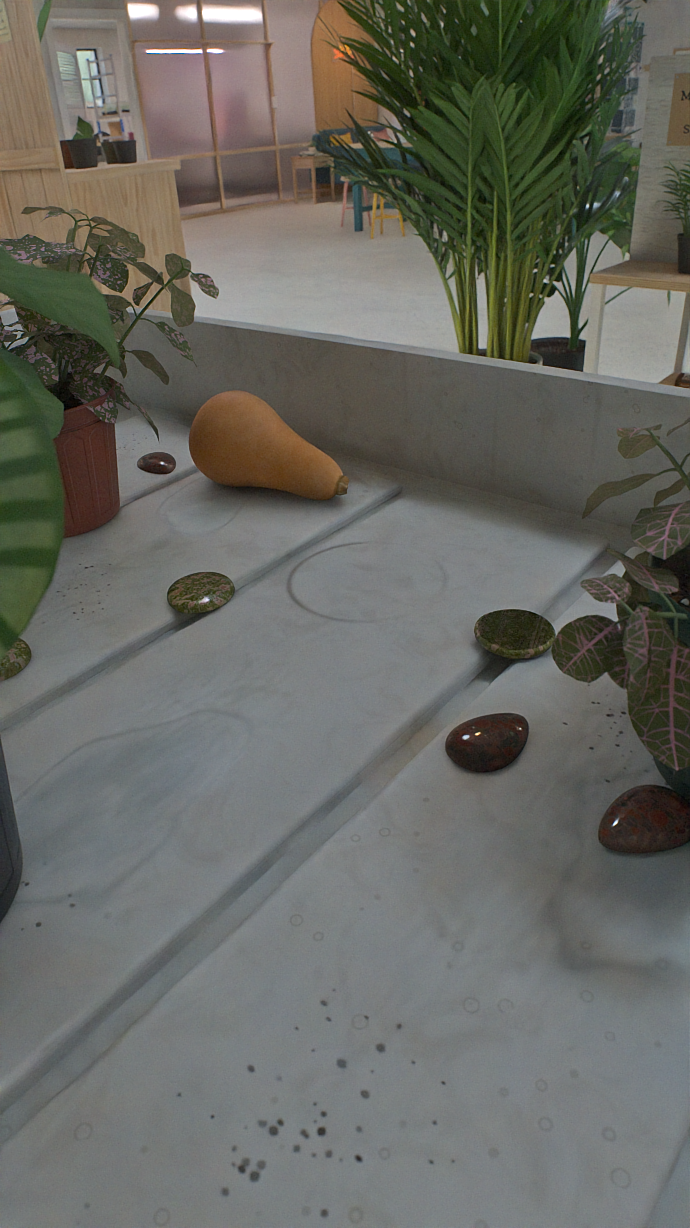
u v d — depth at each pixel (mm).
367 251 6536
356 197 7468
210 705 370
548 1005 238
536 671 378
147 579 474
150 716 366
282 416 656
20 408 156
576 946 254
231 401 548
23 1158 208
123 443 677
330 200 10577
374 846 294
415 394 559
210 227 8699
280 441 542
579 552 472
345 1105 217
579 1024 232
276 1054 230
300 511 542
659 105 1936
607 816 294
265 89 12449
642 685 243
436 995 243
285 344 617
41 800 323
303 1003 243
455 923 264
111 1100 221
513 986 244
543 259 2266
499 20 1778
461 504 537
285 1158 206
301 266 6076
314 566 476
